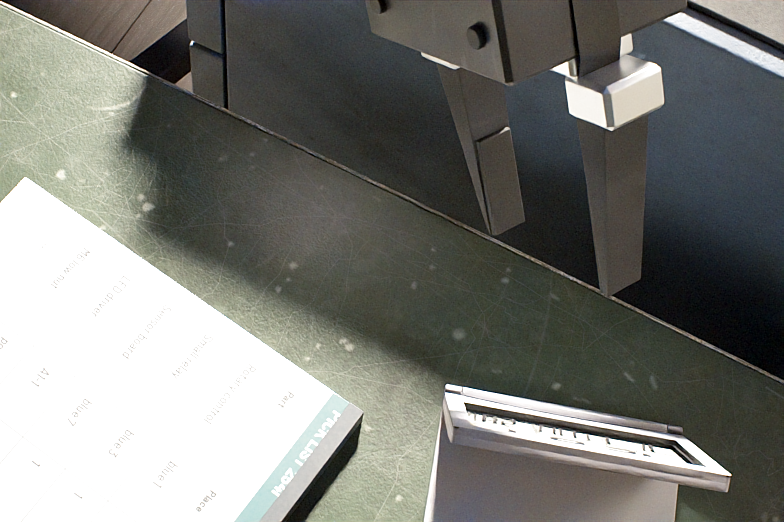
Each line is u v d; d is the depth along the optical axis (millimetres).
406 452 459
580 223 556
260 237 489
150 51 1373
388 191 501
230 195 495
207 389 454
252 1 534
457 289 486
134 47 1539
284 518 438
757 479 464
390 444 459
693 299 563
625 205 361
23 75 510
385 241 492
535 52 329
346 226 493
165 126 505
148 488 438
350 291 482
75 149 498
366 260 488
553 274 492
